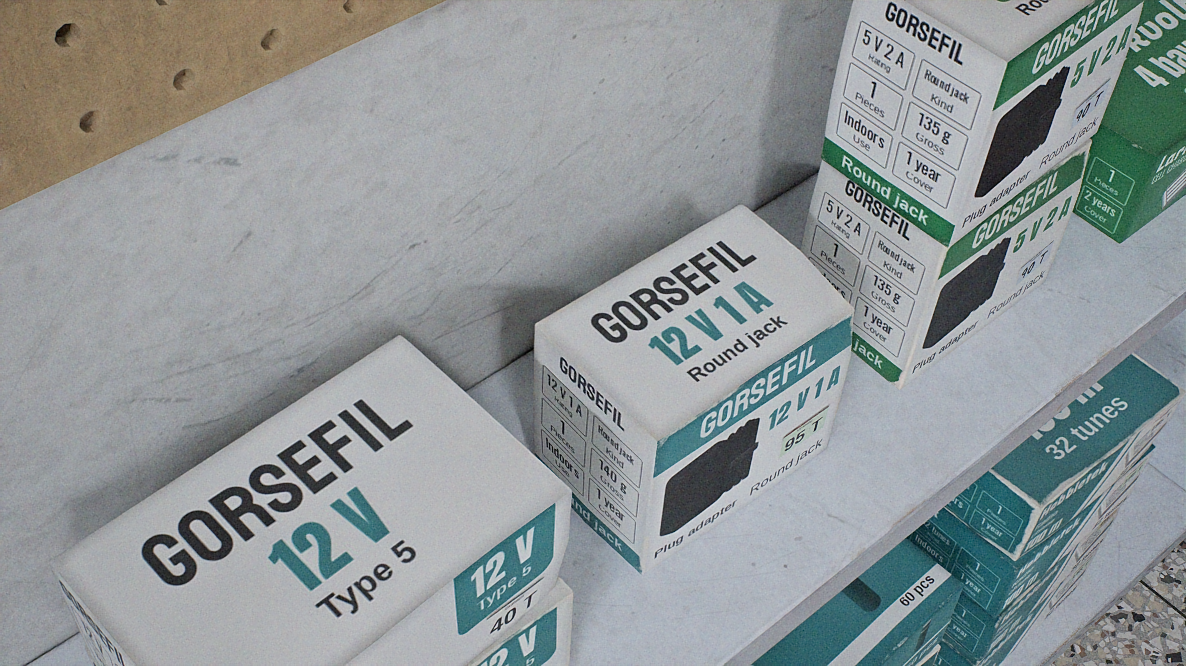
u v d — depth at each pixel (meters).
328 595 0.402
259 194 0.436
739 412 0.492
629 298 0.501
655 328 0.493
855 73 0.512
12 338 0.405
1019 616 0.922
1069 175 0.572
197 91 0.367
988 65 0.467
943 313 0.565
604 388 0.476
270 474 0.427
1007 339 0.606
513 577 0.433
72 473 0.455
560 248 0.564
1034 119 0.507
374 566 0.409
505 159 0.507
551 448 0.529
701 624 0.514
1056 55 0.489
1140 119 0.623
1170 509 1.070
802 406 0.522
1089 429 0.834
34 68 0.331
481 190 0.508
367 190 0.468
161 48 0.351
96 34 0.337
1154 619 1.123
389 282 0.505
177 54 0.356
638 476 0.484
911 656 0.821
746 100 0.591
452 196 0.500
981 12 0.478
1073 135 0.547
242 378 0.482
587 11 0.489
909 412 0.579
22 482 0.442
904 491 0.555
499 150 0.502
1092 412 0.842
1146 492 1.079
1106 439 0.829
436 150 0.479
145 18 0.343
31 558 0.466
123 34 0.342
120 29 0.340
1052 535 0.853
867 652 0.781
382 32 0.430
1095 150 0.629
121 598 0.398
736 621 0.516
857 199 0.550
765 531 0.540
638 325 0.494
